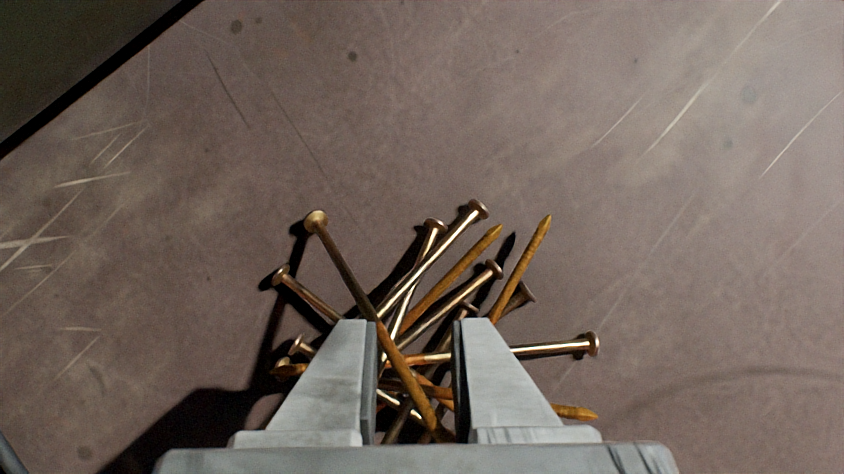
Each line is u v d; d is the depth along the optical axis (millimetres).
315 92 185
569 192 183
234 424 187
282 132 186
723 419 182
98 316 188
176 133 186
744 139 182
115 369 189
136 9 152
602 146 183
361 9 184
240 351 186
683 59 182
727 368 182
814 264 182
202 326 187
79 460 189
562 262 183
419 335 173
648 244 183
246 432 108
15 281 188
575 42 183
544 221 173
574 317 184
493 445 84
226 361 188
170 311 187
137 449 188
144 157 186
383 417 186
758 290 181
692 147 182
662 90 182
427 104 184
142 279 187
